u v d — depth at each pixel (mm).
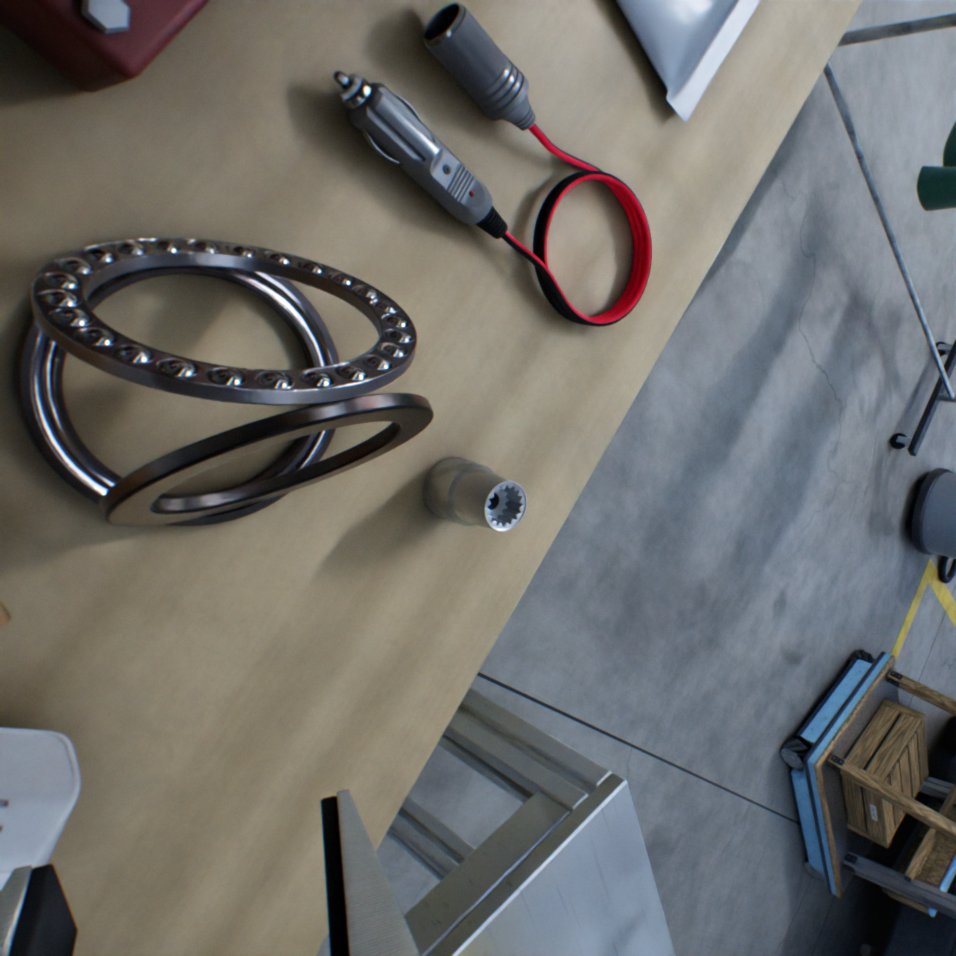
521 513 370
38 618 269
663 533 1937
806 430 2377
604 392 458
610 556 1803
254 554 321
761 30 504
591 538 1743
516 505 371
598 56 408
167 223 276
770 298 2098
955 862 2738
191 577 304
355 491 350
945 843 2815
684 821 2268
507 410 406
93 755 290
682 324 1842
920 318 2480
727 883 2542
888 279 2601
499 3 358
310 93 304
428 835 945
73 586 275
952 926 2854
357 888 93
